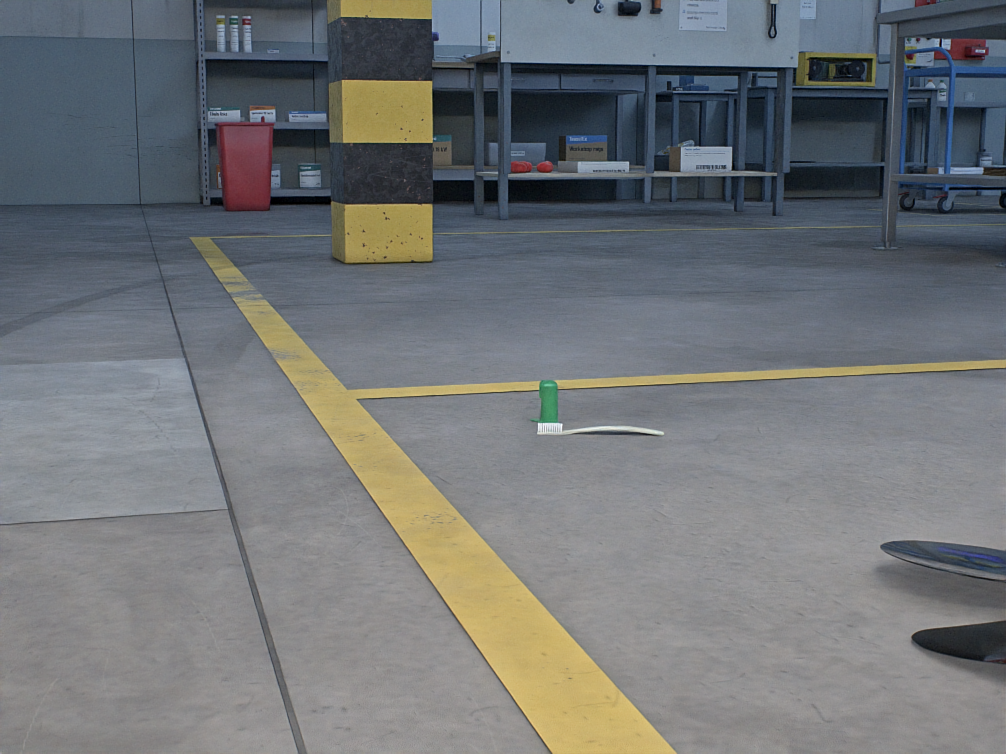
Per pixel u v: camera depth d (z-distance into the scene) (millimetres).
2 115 8574
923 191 9649
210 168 8962
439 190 9390
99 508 1510
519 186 9535
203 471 1680
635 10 6970
